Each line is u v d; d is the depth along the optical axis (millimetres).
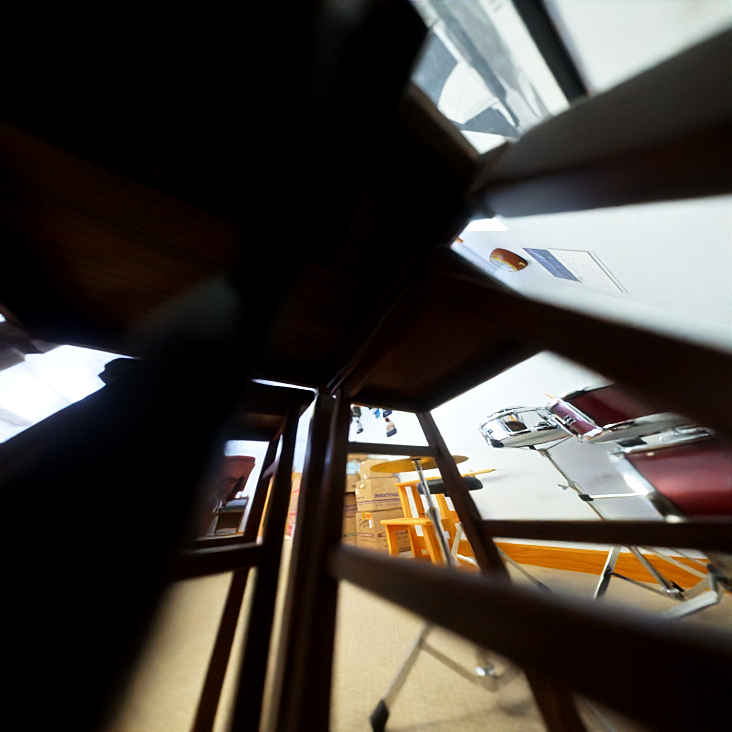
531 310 118
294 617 265
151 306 455
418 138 230
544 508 927
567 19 244
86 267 378
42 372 2358
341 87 147
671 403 63
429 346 369
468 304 172
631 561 684
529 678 70
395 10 140
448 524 973
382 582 142
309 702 158
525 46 278
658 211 423
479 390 1441
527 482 1015
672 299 723
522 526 290
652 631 55
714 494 309
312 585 212
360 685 364
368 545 1361
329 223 241
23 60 142
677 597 481
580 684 61
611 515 761
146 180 195
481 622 87
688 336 65
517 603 79
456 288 198
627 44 238
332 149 177
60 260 365
